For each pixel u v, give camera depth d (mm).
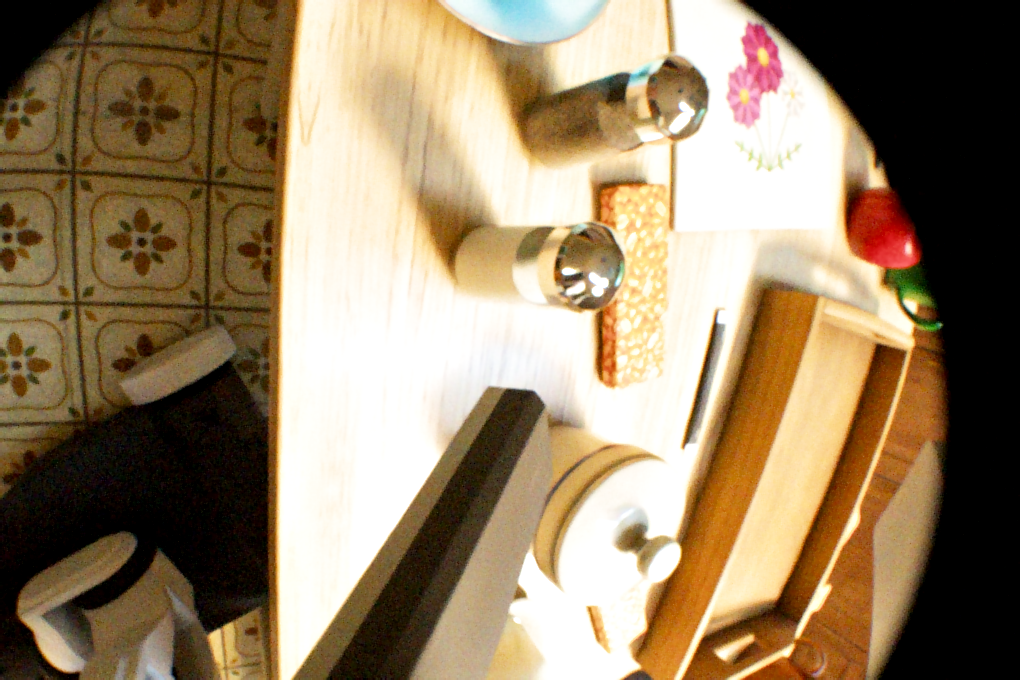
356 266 209
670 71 145
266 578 896
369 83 185
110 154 712
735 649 527
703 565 366
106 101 681
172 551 805
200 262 826
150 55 682
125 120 704
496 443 59
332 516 245
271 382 236
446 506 52
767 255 318
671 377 314
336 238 201
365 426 236
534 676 274
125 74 678
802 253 335
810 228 331
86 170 706
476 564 50
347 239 203
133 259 781
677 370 314
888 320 441
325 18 170
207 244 821
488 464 56
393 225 209
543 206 235
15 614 618
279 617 253
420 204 211
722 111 255
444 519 51
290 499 233
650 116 154
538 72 211
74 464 696
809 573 482
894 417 1282
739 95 256
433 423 251
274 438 228
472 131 209
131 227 763
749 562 439
